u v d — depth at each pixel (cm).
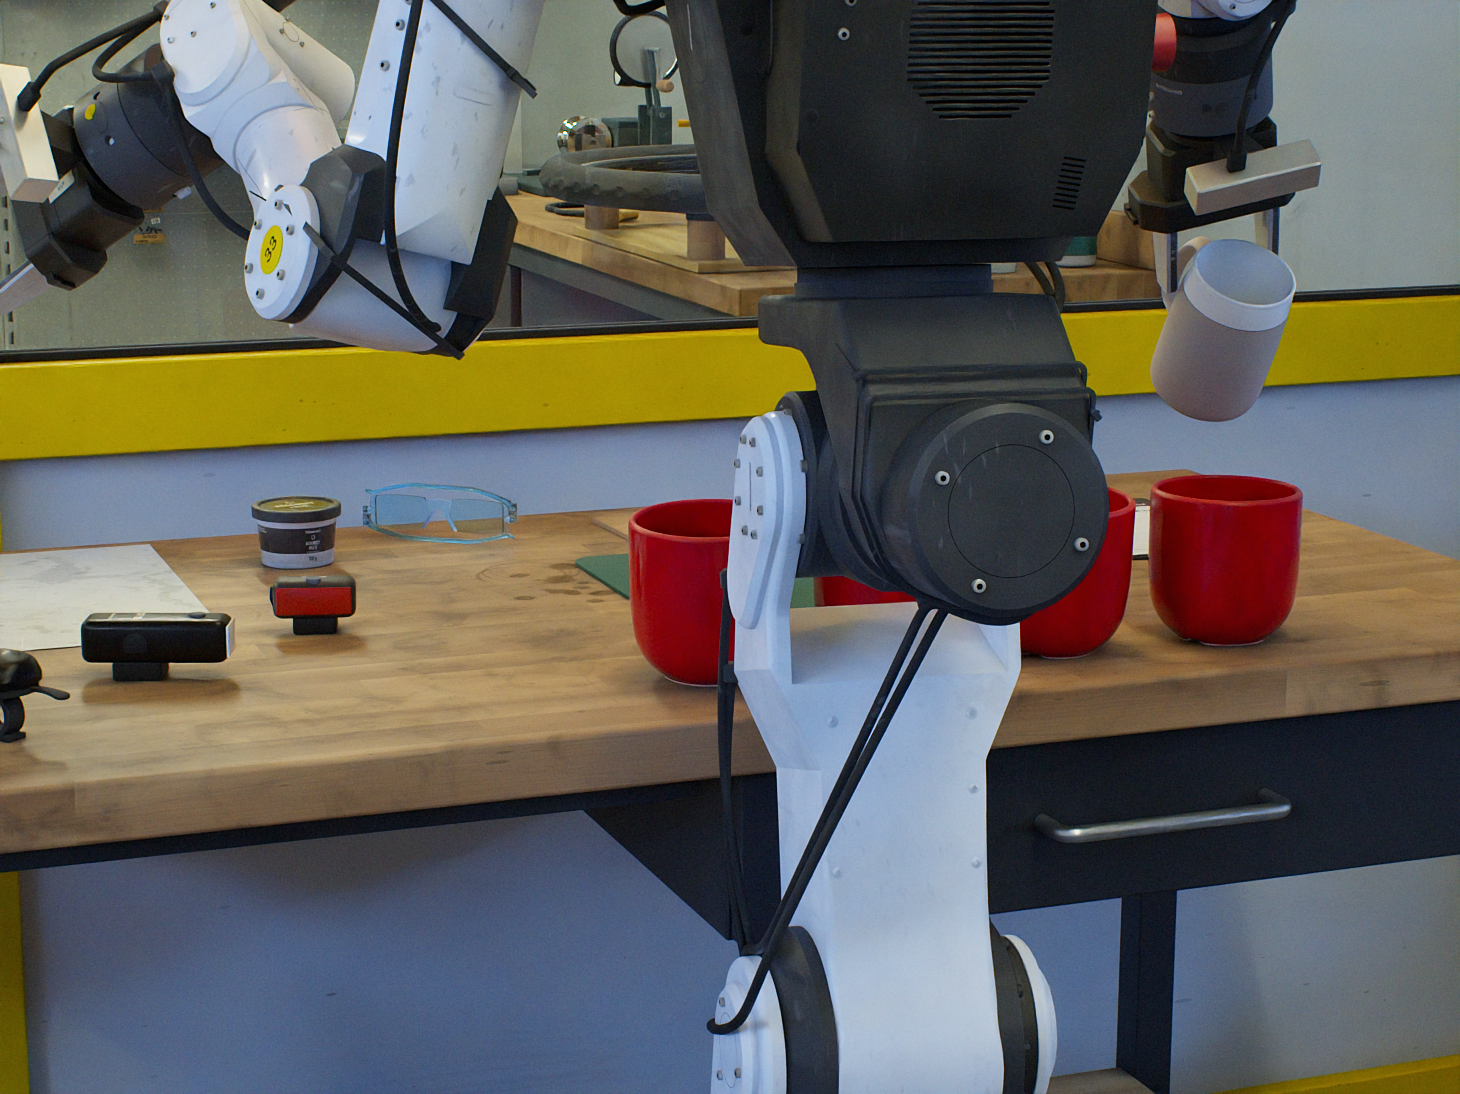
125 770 173.5
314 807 176.5
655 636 191.8
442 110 158.1
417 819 185.3
